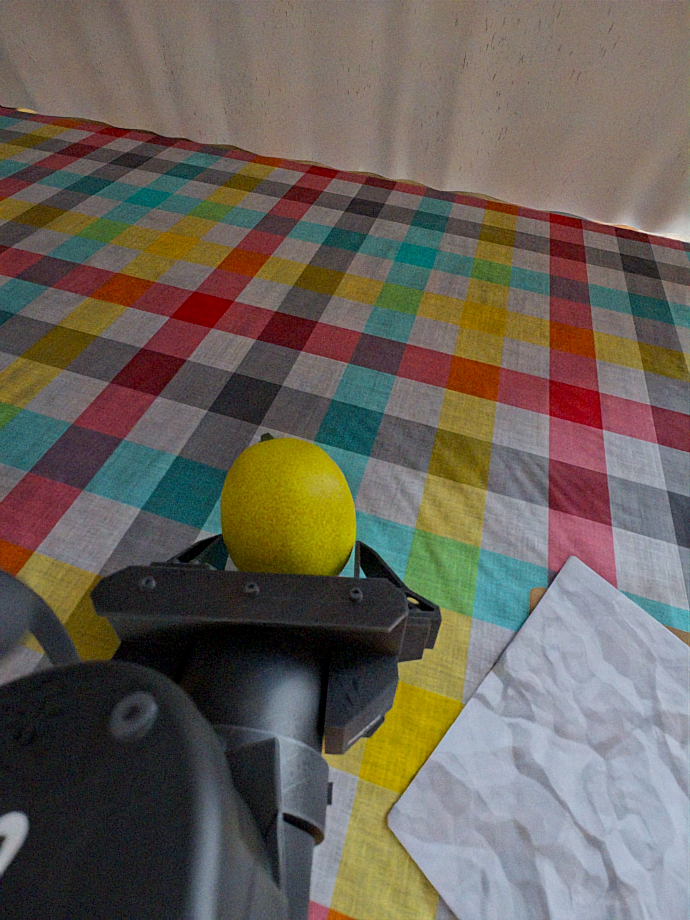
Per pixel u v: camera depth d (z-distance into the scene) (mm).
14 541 264
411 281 468
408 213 566
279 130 618
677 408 375
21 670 222
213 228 510
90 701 53
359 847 190
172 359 370
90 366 359
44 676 57
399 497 301
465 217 570
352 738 127
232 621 113
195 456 311
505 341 415
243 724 102
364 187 607
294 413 342
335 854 188
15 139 636
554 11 437
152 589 122
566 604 259
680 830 198
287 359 379
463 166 589
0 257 447
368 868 186
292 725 108
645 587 273
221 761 50
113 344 377
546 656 241
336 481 180
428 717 222
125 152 629
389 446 328
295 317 416
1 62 659
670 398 382
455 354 398
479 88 507
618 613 259
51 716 51
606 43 437
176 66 584
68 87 666
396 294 451
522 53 475
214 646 124
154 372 359
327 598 122
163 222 511
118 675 56
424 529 287
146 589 120
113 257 459
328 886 182
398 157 604
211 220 521
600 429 353
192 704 54
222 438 322
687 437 354
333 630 130
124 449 310
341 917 176
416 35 483
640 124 489
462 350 403
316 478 173
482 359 397
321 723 121
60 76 654
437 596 261
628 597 268
